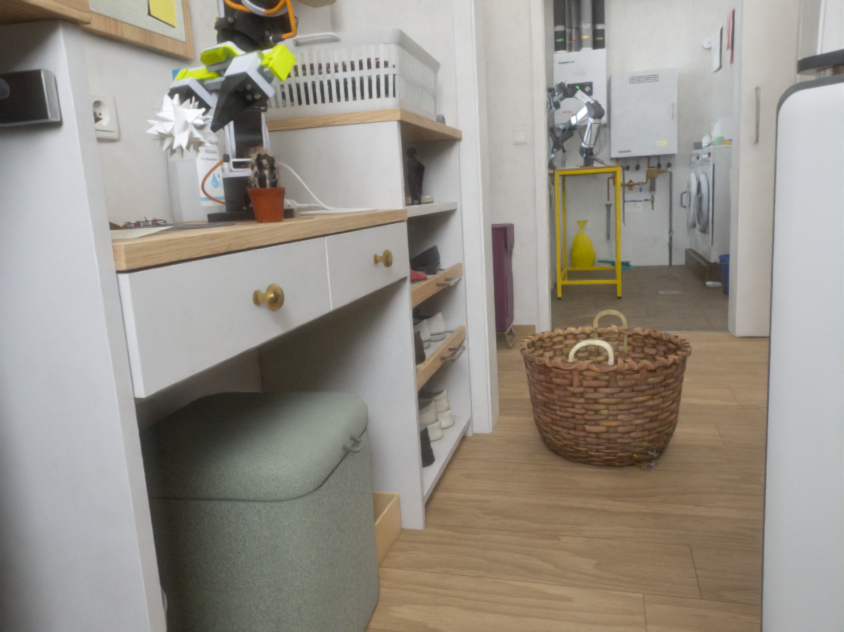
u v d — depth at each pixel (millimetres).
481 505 1656
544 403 1865
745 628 1155
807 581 478
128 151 1165
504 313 3170
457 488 1758
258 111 1095
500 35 3286
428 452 1740
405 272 1409
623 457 1798
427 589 1322
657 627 1170
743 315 3180
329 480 1022
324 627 1008
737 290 3167
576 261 6070
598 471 1813
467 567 1390
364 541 1194
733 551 1391
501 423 2222
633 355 2112
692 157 5668
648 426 1769
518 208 3420
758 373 2616
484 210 2049
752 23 2945
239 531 967
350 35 1410
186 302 676
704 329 3423
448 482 1797
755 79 2982
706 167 4913
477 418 2136
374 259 1215
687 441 1984
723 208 4706
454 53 1954
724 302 4119
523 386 2620
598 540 1465
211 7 1415
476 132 1974
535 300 3486
